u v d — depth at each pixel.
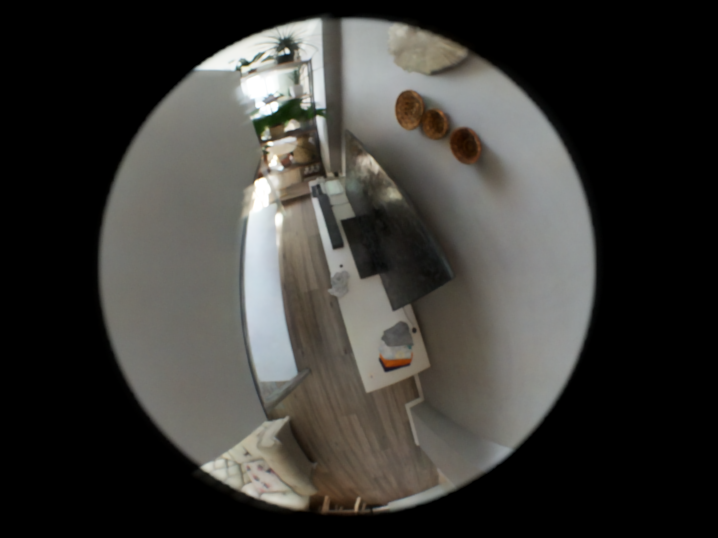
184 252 0.268
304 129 1.160
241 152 0.638
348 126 1.100
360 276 1.042
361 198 0.930
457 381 0.543
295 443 0.701
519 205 0.196
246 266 1.333
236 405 0.252
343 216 1.266
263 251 1.397
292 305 1.426
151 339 0.094
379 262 0.945
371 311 0.962
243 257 0.668
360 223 1.127
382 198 0.644
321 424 0.935
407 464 0.574
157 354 0.094
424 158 0.494
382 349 0.814
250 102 0.634
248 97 0.590
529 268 0.204
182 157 0.195
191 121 0.150
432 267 0.436
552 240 0.113
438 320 0.722
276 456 0.355
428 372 0.883
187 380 0.144
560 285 0.092
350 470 0.591
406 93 0.314
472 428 0.293
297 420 0.939
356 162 0.796
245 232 0.729
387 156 0.757
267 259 1.361
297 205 1.946
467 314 0.496
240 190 0.661
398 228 0.590
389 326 0.921
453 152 0.310
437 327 0.738
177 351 0.159
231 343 0.388
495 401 0.240
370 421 0.952
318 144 1.344
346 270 1.074
